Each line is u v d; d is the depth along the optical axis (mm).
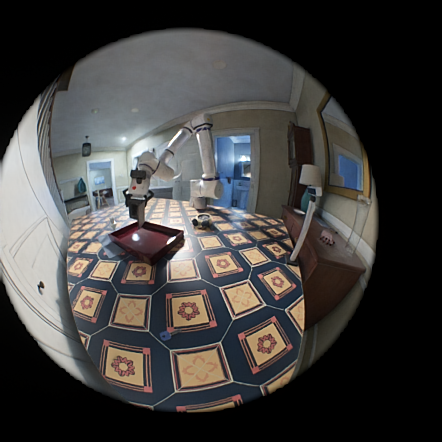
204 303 243
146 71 498
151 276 335
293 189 1068
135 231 618
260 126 1279
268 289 245
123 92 820
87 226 719
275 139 1223
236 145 3449
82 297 199
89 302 194
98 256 402
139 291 274
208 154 773
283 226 654
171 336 159
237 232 614
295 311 140
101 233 614
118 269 349
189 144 2293
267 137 1300
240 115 1389
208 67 478
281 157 1291
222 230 646
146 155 527
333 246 215
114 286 275
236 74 508
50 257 333
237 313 201
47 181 503
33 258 151
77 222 810
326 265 184
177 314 215
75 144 1883
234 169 3866
